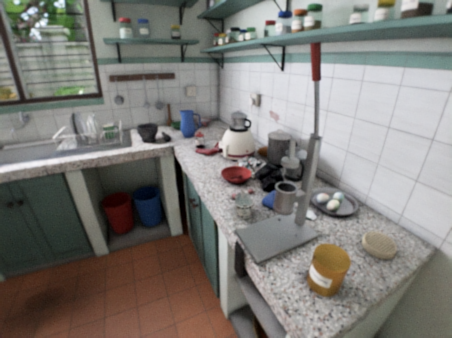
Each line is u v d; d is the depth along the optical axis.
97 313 1.188
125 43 1.506
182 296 1.336
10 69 1.339
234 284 1.078
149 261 1.583
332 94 0.927
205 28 1.797
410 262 0.585
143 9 1.536
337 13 0.824
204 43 1.846
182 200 2.353
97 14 1.417
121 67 1.624
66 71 2.945
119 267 1.512
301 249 0.647
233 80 1.766
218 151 1.247
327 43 0.902
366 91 0.780
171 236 1.843
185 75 1.878
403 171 0.705
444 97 0.559
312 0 0.919
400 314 0.779
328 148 1.005
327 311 0.466
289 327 0.466
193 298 1.327
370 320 0.618
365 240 0.644
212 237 1.070
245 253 0.637
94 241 1.521
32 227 1.264
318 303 0.485
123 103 1.736
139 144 1.484
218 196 0.913
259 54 1.384
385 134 0.744
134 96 1.755
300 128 1.157
